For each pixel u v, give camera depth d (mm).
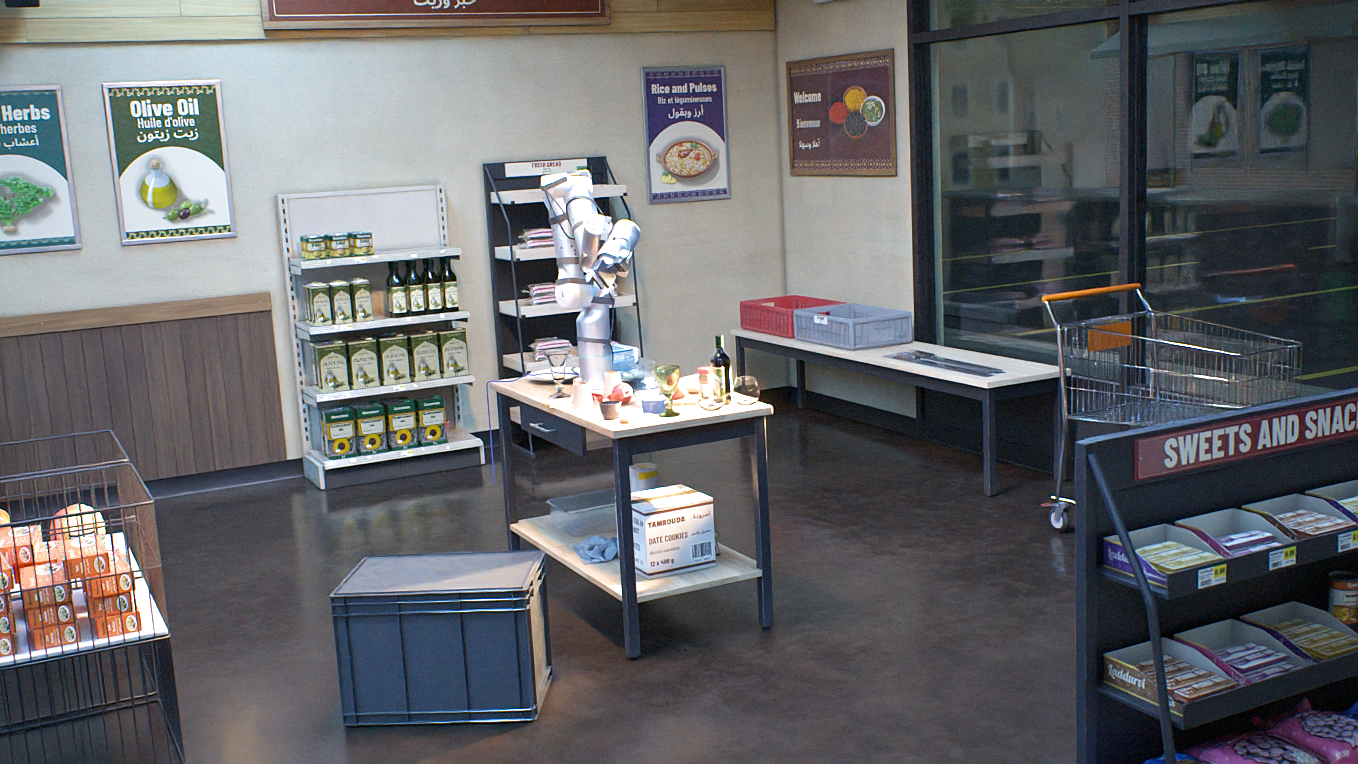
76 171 6961
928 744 3973
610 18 8087
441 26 7648
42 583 3897
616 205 8308
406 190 7660
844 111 8071
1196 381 8995
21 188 6854
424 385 7493
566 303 5215
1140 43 6115
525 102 7968
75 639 3931
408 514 6756
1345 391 2599
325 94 7459
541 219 8092
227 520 6823
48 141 6881
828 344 7618
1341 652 2407
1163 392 6187
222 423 7437
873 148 7863
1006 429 7184
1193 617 2503
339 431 7316
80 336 7063
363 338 7426
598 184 8224
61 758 3911
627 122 8269
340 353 7293
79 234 6996
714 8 8409
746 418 4804
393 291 7380
